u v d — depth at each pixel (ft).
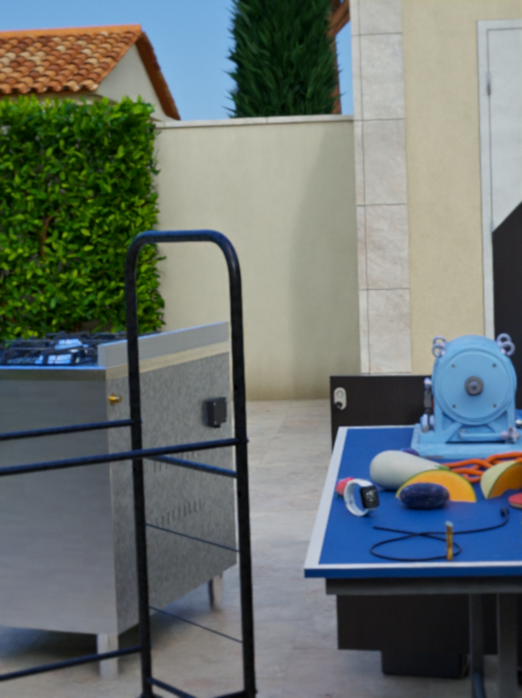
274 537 19.890
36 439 13.711
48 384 13.612
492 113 22.827
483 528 8.014
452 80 22.870
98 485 13.519
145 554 12.341
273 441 28.698
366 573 7.268
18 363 13.866
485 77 22.790
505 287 12.737
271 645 14.774
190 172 35.181
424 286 23.180
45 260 33.732
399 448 11.021
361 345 23.215
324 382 35.328
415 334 23.257
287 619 15.731
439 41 22.837
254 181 35.065
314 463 25.909
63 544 13.708
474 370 10.569
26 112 32.917
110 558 13.543
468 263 23.089
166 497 14.600
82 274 33.112
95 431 13.480
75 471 13.592
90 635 15.359
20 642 15.174
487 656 14.131
